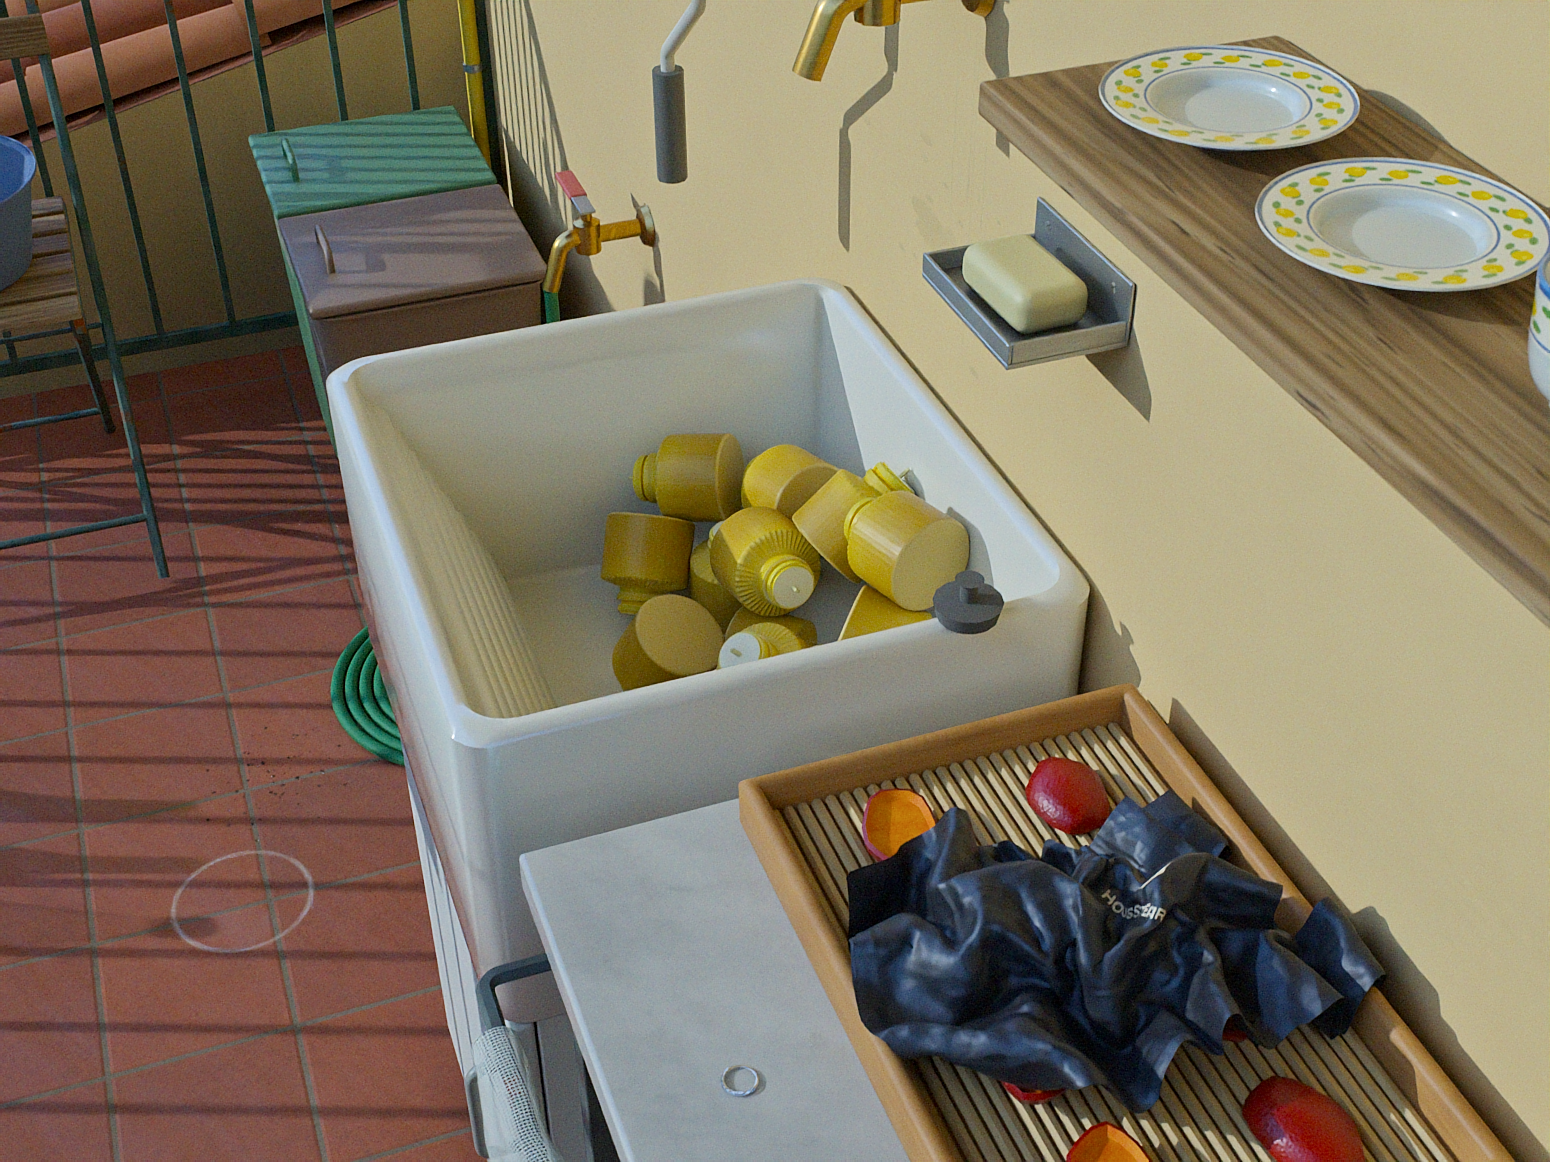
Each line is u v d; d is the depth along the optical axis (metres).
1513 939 0.955
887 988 1.033
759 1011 1.071
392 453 1.523
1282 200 0.791
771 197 1.818
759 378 1.696
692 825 1.189
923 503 1.456
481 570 1.598
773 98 1.751
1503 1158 0.948
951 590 1.290
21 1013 2.129
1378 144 0.867
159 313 3.053
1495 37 0.828
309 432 3.076
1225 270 0.773
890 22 1.271
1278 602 1.100
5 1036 2.104
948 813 1.103
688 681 1.237
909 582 1.439
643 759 1.247
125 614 2.702
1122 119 0.854
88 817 2.376
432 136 2.903
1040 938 1.022
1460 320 0.739
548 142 2.719
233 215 3.153
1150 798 1.186
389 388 1.575
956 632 1.274
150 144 3.040
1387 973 1.074
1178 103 0.890
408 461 1.561
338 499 2.924
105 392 3.180
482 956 1.328
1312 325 0.737
